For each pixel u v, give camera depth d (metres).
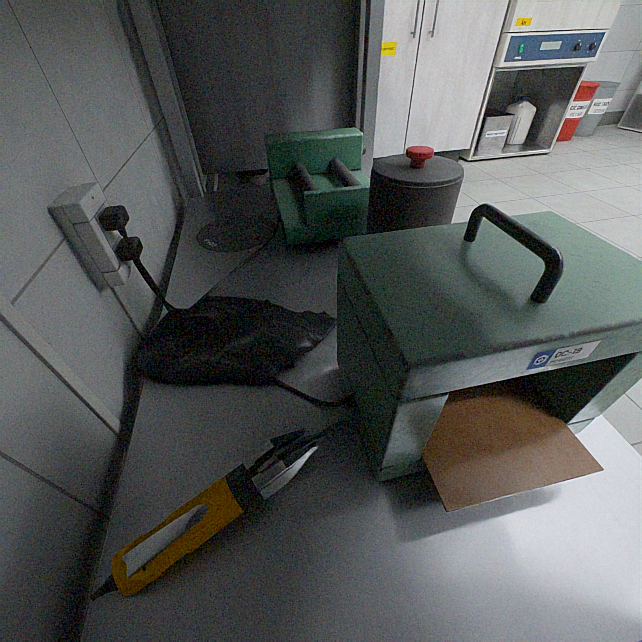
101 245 0.398
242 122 0.993
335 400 0.432
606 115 2.640
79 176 0.436
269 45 0.883
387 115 1.756
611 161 2.002
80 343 0.379
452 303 0.246
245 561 0.303
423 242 0.317
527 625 0.264
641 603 0.271
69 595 0.298
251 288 0.627
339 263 0.339
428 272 0.278
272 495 0.346
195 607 0.279
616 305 0.238
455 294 0.254
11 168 0.315
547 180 1.794
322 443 0.387
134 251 0.431
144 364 0.462
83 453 0.352
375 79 0.883
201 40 0.848
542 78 2.077
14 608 0.243
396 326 0.229
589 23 1.638
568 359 0.240
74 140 0.438
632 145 2.241
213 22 0.829
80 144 0.452
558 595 0.277
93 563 0.338
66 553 0.304
